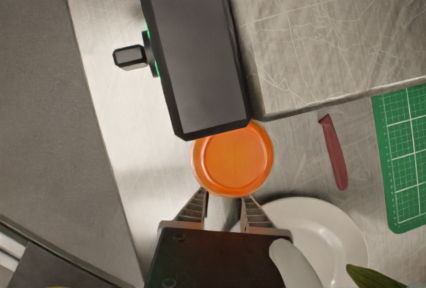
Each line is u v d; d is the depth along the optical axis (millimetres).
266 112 127
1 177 1241
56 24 1196
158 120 408
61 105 1238
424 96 449
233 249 161
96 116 399
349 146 446
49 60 1210
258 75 125
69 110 1245
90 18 381
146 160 413
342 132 442
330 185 450
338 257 455
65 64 1220
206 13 120
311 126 435
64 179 1277
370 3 127
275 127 429
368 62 130
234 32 125
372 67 131
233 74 125
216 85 124
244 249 162
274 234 188
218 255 156
